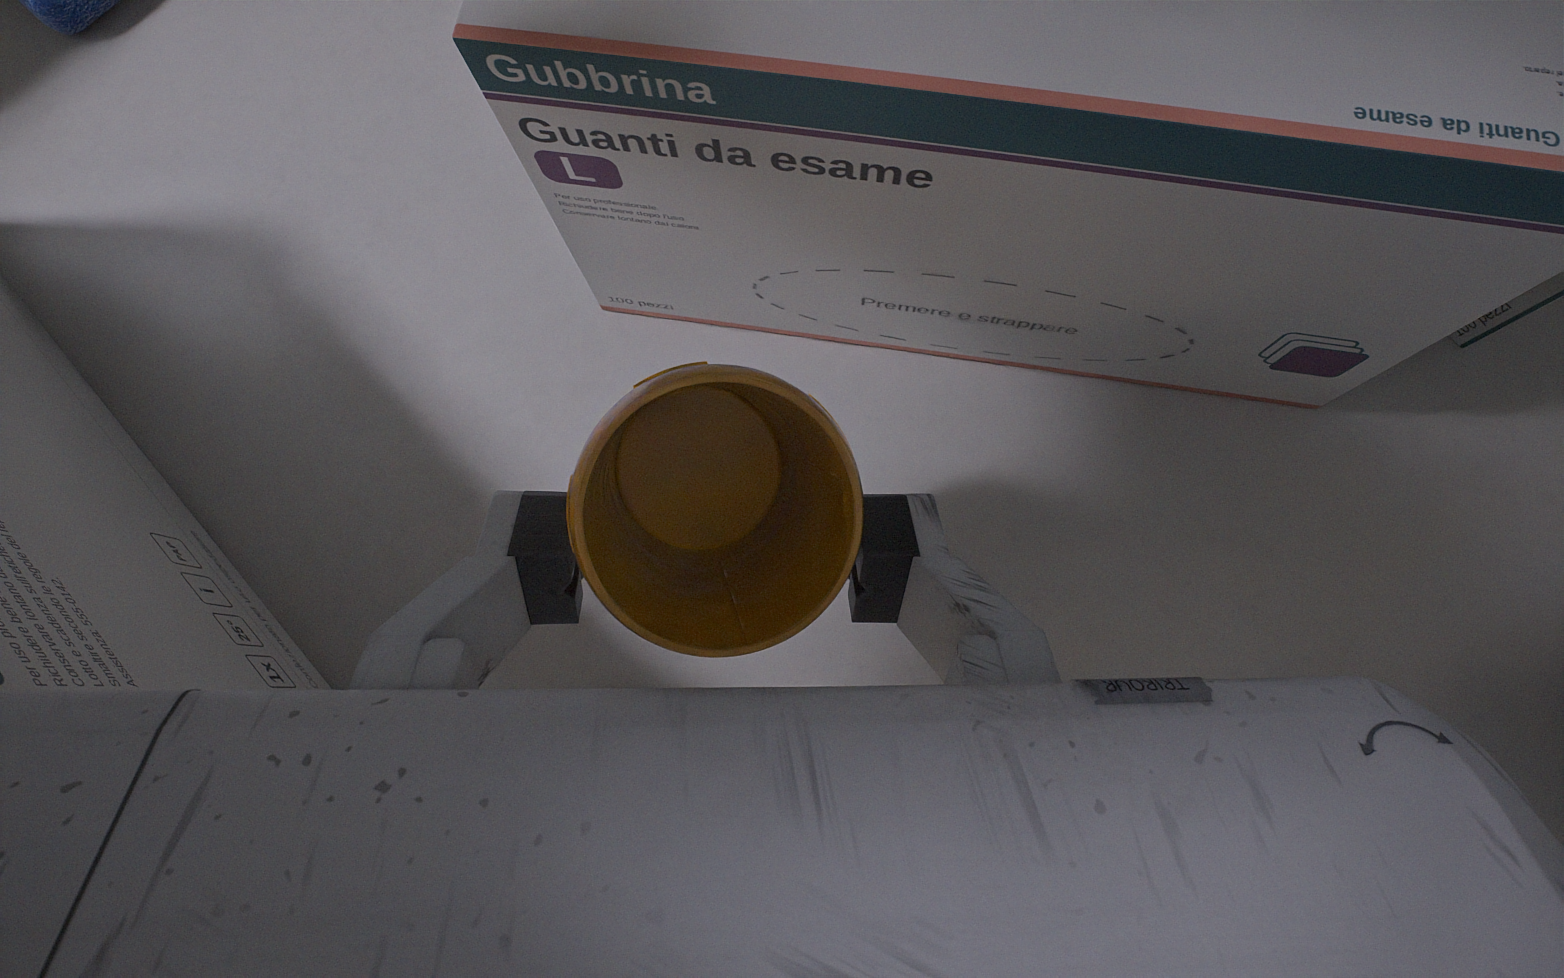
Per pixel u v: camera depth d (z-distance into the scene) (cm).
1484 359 27.4
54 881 8.3
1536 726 24.6
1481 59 15.8
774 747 10.0
